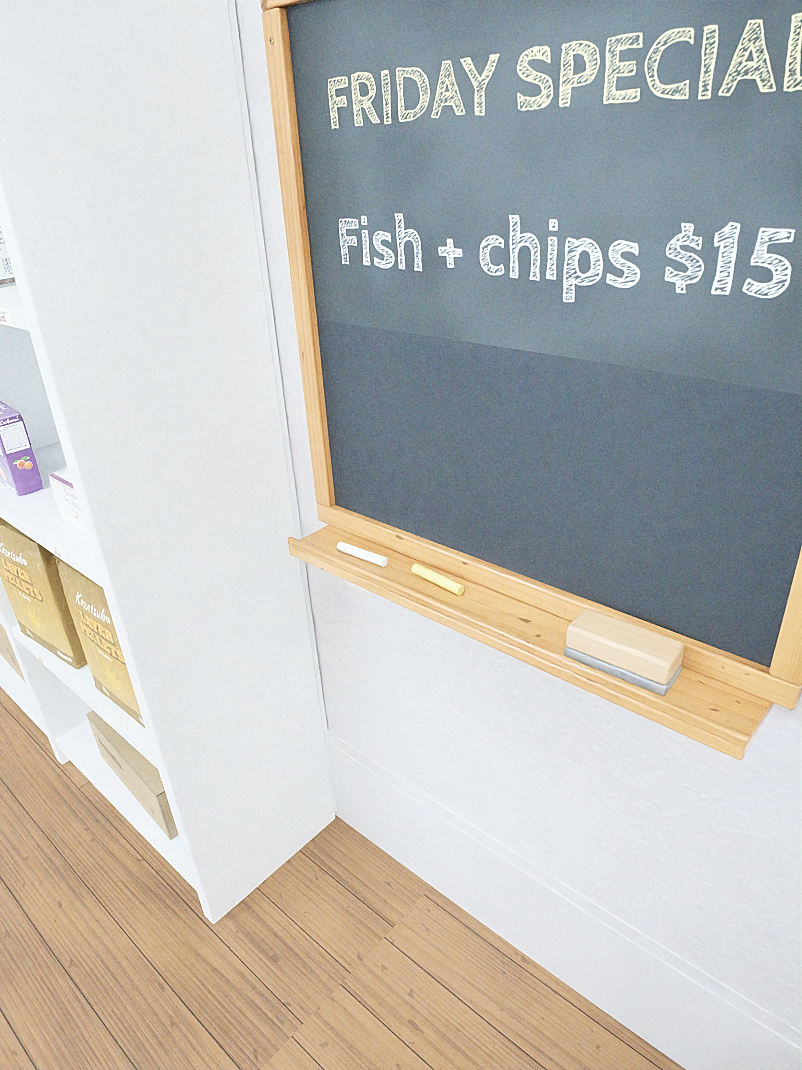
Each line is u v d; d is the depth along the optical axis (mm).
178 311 858
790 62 471
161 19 738
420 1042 1061
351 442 946
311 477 1061
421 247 745
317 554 947
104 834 1433
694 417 620
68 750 1539
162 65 754
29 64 660
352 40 699
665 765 817
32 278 722
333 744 1343
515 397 741
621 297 621
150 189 787
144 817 1370
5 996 1144
